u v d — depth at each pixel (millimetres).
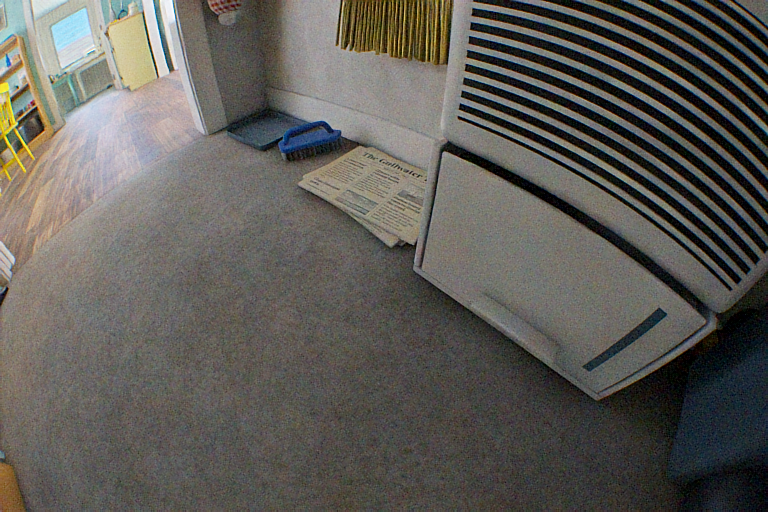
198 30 572
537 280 263
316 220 535
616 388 241
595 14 97
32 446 166
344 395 330
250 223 531
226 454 267
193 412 297
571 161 174
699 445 104
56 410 236
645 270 168
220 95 774
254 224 529
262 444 282
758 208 65
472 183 258
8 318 319
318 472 265
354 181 571
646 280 169
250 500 232
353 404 323
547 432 284
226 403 312
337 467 270
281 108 895
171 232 518
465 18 161
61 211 609
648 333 184
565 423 288
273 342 375
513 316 310
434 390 334
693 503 67
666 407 266
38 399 232
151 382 315
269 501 235
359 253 482
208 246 491
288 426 300
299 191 595
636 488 196
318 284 440
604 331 226
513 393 325
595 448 256
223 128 858
